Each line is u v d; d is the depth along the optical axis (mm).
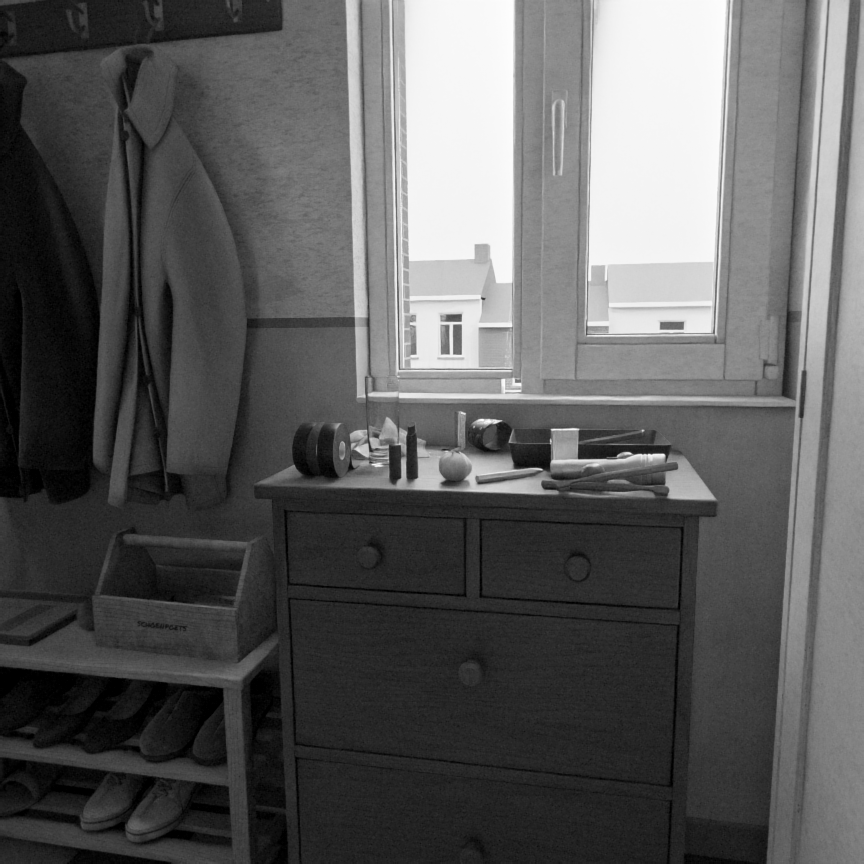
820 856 703
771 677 1376
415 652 1094
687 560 990
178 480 1524
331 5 1354
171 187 1365
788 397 1344
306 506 1093
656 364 1399
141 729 1447
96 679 1572
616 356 1412
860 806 606
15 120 1410
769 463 1319
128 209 1318
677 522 985
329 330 1450
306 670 1136
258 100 1409
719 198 1350
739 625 1373
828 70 704
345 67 1366
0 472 1517
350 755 1142
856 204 643
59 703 1551
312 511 1099
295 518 1101
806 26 1278
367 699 1122
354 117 1408
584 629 1035
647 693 1030
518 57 1390
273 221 1440
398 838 1148
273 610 1416
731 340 1365
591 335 1422
